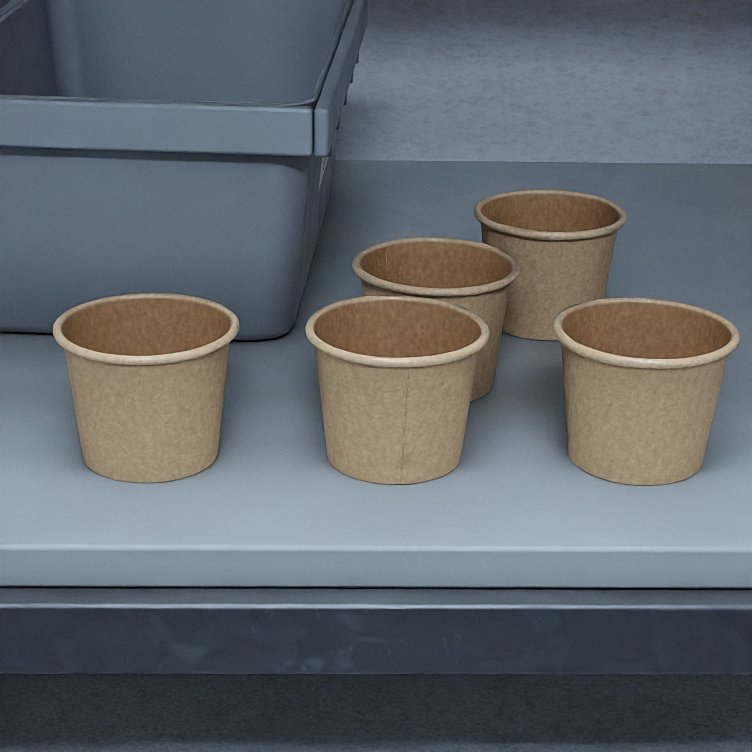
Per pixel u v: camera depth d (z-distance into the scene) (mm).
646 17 1219
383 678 1013
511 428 752
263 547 650
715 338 720
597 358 679
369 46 1221
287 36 1049
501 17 1216
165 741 950
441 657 655
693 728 971
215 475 704
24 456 717
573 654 656
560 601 652
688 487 702
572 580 658
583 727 970
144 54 1056
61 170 799
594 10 1216
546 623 651
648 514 679
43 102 777
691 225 1028
